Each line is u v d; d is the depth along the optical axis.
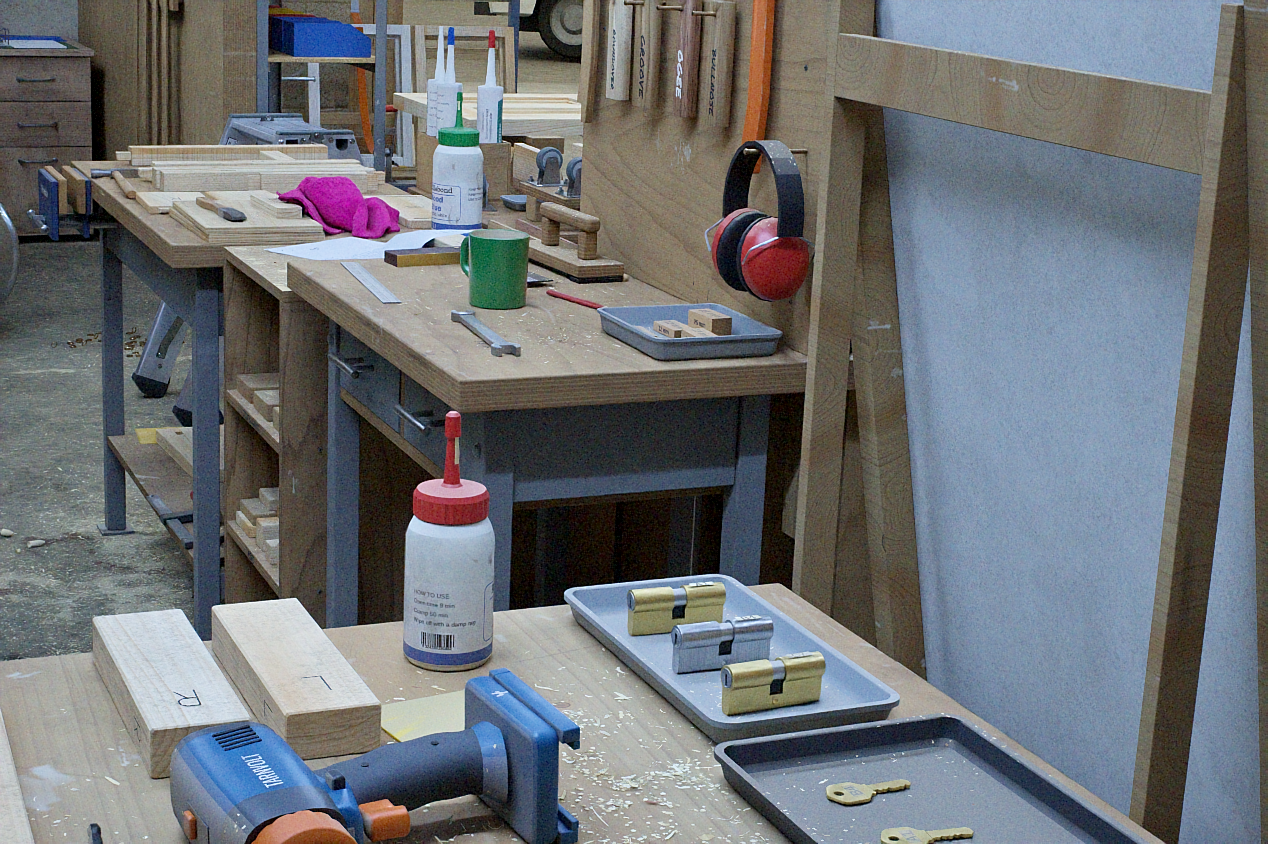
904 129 2.339
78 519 4.569
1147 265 1.976
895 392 2.475
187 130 6.577
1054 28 2.026
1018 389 2.243
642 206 2.982
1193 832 2.125
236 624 1.371
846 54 2.287
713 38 2.672
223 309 3.528
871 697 1.348
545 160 3.835
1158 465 2.035
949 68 2.099
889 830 1.169
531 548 3.344
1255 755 1.996
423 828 1.159
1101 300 2.060
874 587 2.577
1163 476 2.031
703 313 2.642
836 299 2.384
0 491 4.747
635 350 2.545
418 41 8.775
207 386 3.541
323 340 3.116
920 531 2.527
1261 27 1.683
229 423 3.478
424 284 2.904
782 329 2.609
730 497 2.611
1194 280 1.767
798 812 1.195
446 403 2.398
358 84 8.667
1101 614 2.193
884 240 2.416
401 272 2.986
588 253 2.996
